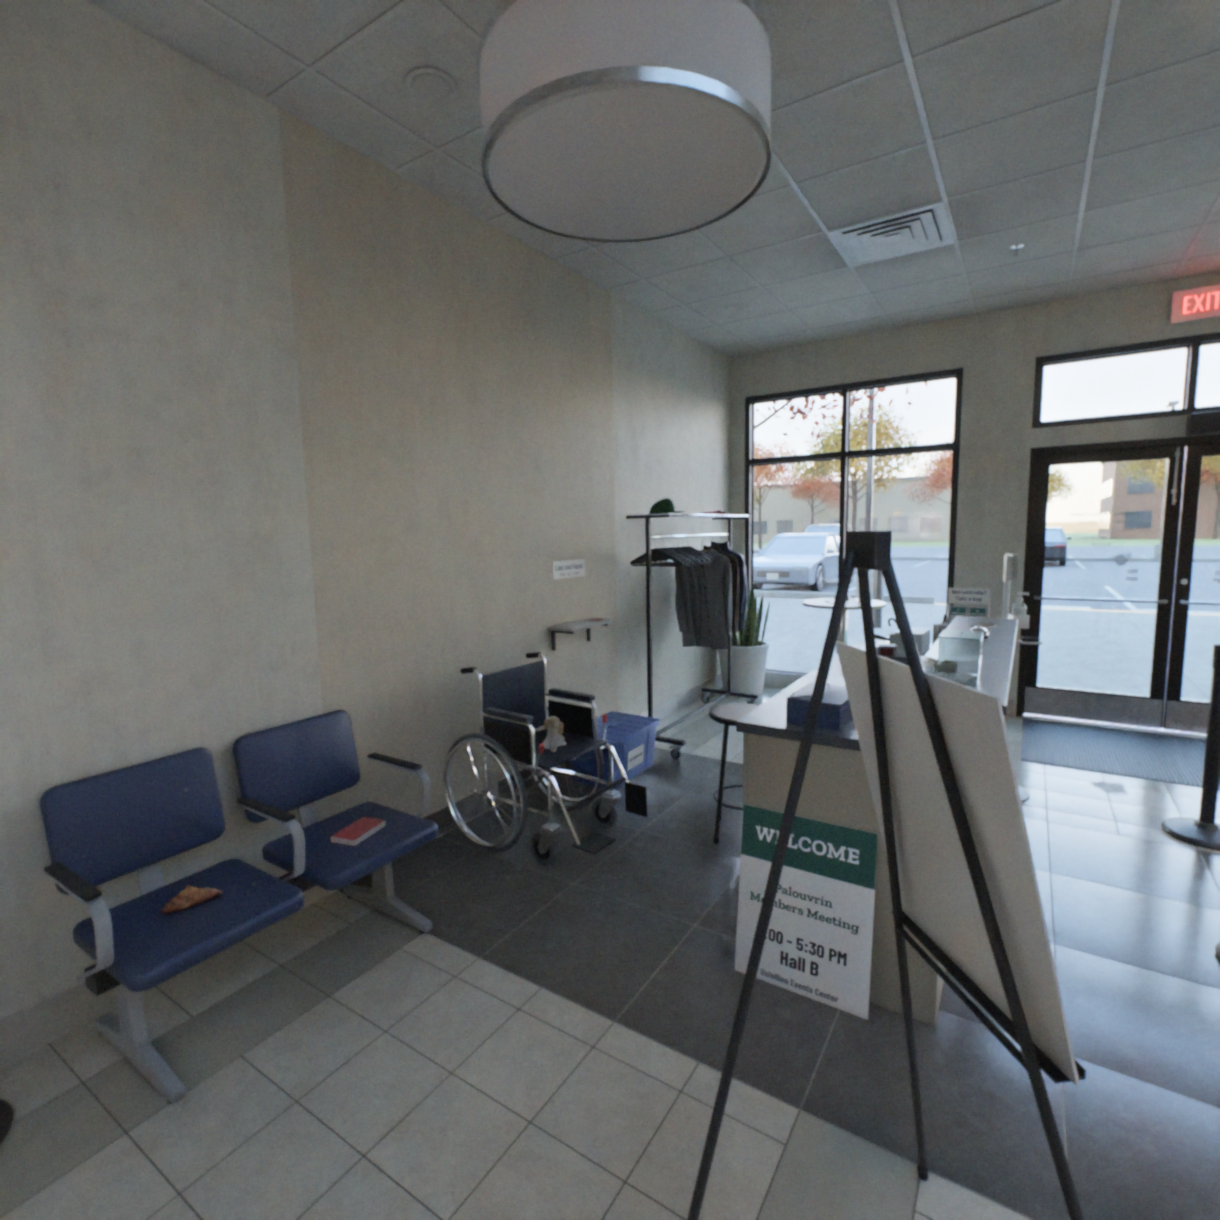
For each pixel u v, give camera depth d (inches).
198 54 89.32
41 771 79.87
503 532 147.88
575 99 44.12
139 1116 70.77
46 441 78.76
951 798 39.15
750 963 43.44
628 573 195.05
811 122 107.00
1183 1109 69.10
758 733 89.73
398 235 120.10
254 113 97.42
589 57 42.64
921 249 156.30
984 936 42.10
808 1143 66.13
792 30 87.15
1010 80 97.83
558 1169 63.94
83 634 82.77
